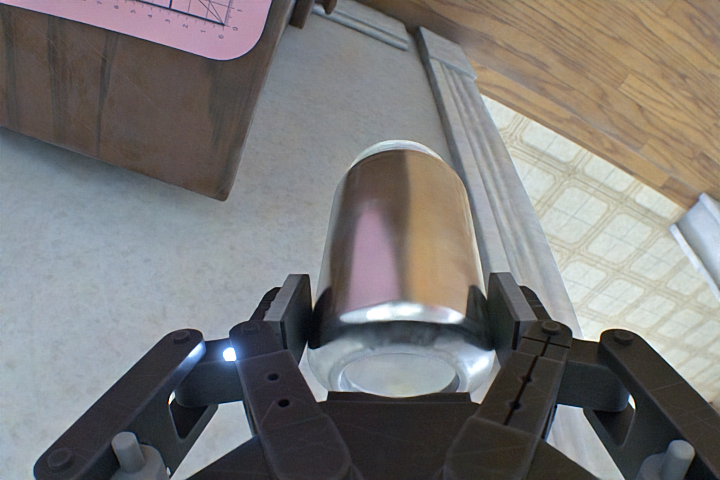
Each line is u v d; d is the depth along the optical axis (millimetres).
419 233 151
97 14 202
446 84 710
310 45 648
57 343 209
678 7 826
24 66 224
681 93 970
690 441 64
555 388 80
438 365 147
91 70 227
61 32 211
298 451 65
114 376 212
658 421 74
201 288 274
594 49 929
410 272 137
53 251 245
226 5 200
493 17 909
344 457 63
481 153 572
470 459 61
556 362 86
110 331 228
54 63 224
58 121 250
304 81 545
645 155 1108
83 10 200
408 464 71
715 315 1582
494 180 525
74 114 247
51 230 255
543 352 97
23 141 294
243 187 358
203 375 111
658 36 882
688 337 1692
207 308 266
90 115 247
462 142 558
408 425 81
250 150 397
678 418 70
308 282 157
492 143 608
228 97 238
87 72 228
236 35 211
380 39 807
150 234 287
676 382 80
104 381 208
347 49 698
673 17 845
